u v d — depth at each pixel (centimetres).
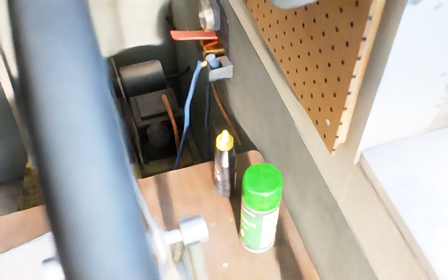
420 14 47.8
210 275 90.6
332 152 65.7
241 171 104.2
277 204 82.6
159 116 138.4
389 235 61.4
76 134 21.6
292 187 92.6
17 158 197.8
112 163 21.9
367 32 50.3
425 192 59.7
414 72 54.7
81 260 20.7
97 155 21.6
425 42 51.3
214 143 156.5
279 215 98.2
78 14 24.7
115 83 157.2
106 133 22.3
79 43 23.6
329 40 58.1
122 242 21.1
